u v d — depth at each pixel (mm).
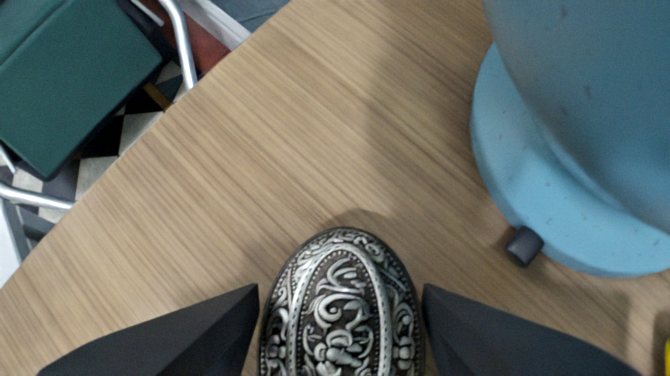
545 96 84
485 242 170
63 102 755
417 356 130
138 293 176
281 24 206
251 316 135
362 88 193
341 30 202
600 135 75
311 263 134
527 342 89
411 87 191
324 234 144
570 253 150
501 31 89
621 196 84
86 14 718
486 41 194
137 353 84
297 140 188
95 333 172
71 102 764
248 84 198
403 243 173
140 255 180
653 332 153
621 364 73
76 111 776
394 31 199
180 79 1146
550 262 165
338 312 125
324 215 178
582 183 124
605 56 65
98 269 180
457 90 189
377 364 124
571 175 137
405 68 194
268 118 192
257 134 191
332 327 124
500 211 173
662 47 55
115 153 1103
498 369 86
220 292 173
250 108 194
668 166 66
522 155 153
